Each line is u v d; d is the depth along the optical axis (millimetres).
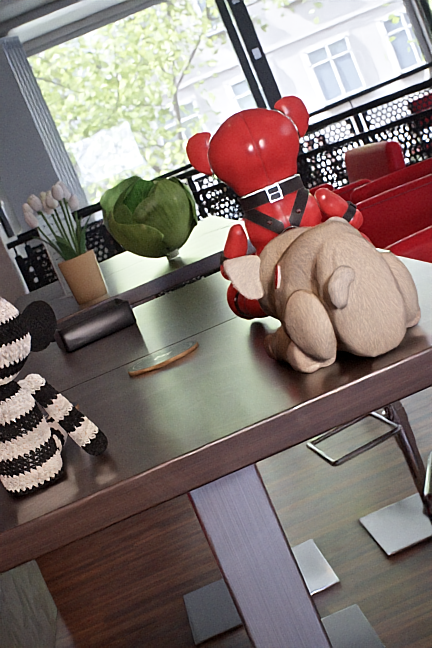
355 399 1120
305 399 1123
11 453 1191
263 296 1304
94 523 1107
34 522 1101
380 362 1143
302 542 4169
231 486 1408
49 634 4150
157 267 3042
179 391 1399
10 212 9679
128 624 4086
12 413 1187
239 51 12514
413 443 3889
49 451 1209
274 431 1115
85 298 2895
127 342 1962
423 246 2144
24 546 1103
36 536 1103
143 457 1160
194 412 1260
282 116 1562
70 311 2852
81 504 1104
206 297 2105
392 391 1123
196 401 1308
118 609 4264
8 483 1209
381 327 1145
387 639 3219
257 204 1561
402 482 4344
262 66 12552
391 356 1149
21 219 10652
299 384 1190
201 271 2804
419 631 3189
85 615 4342
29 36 12007
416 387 1125
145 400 1429
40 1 10196
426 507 3924
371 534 3944
